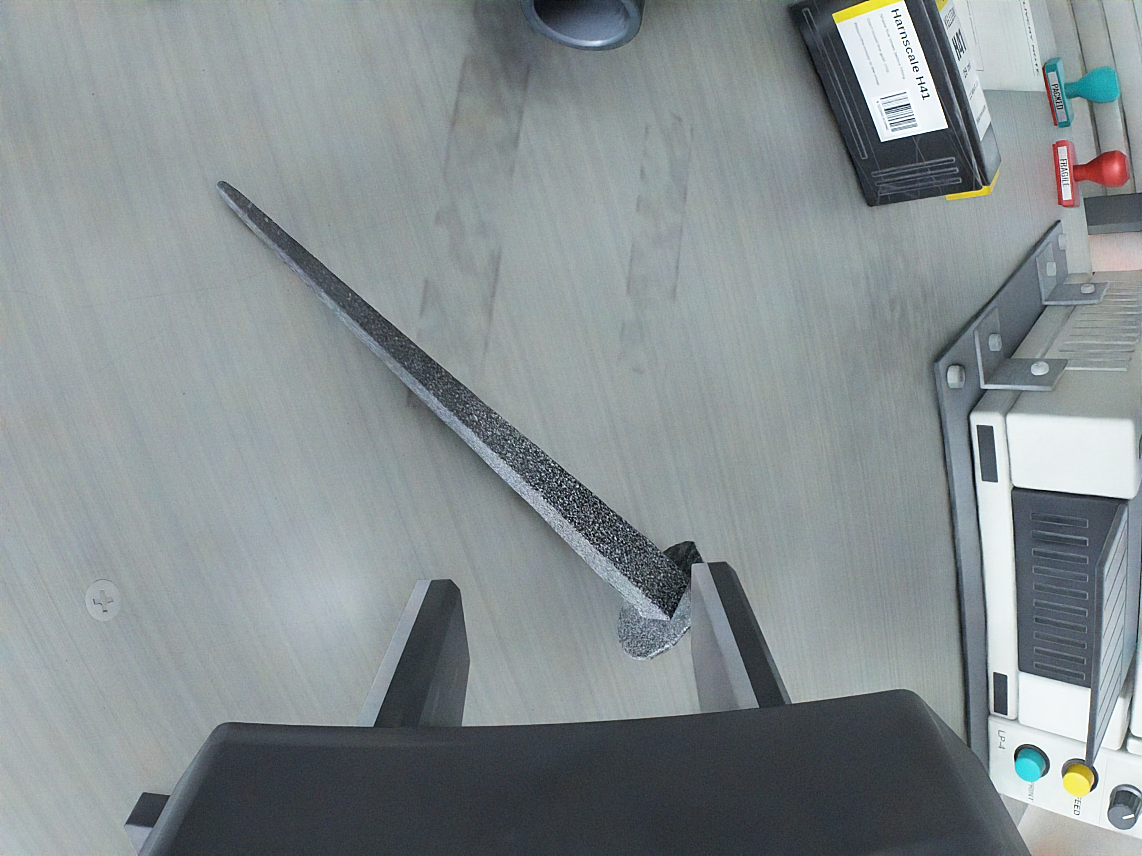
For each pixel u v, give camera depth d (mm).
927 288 324
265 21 146
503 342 188
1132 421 273
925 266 322
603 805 72
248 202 145
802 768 73
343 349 163
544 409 196
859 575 296
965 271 352
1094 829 1845
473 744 82
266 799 75
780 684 105
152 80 133
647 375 217
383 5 163
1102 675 277
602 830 69
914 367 318
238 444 150
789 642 268
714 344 234
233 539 150
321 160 157
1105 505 295
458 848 69
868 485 296
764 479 253
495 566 189
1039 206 433
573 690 207
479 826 71
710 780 74
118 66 129
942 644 356
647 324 217
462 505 183
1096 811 346
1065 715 349
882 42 235
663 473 223
